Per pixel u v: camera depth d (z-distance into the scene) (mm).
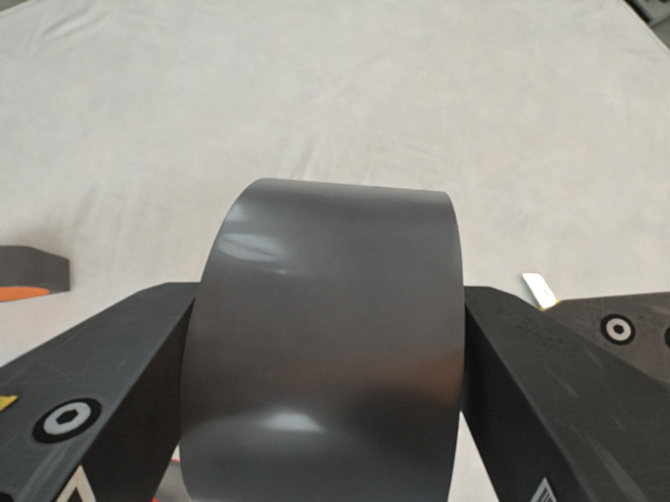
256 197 100
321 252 86
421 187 450
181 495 320
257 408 77
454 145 466
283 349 77
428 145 464
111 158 435
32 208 416
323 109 467
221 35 485
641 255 446
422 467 75
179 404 78
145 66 467
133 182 430
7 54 460
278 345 78
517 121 480
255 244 87
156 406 68
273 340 78
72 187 424
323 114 466
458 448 383
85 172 430
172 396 74
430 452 74
